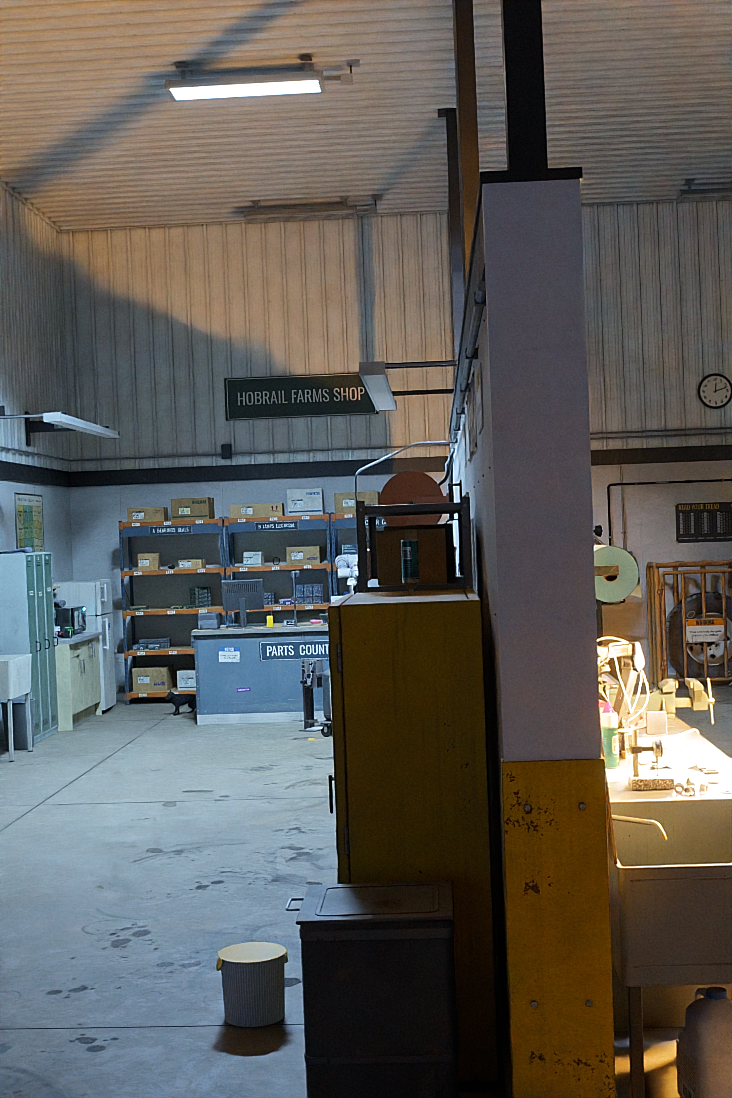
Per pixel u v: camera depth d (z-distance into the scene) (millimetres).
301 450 16295
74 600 15220
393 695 4552
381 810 4560
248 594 14172
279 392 16316
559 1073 3574
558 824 3562
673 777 5160
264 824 8997
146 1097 4612
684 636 15376
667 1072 4185
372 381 8626
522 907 3571
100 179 14233
